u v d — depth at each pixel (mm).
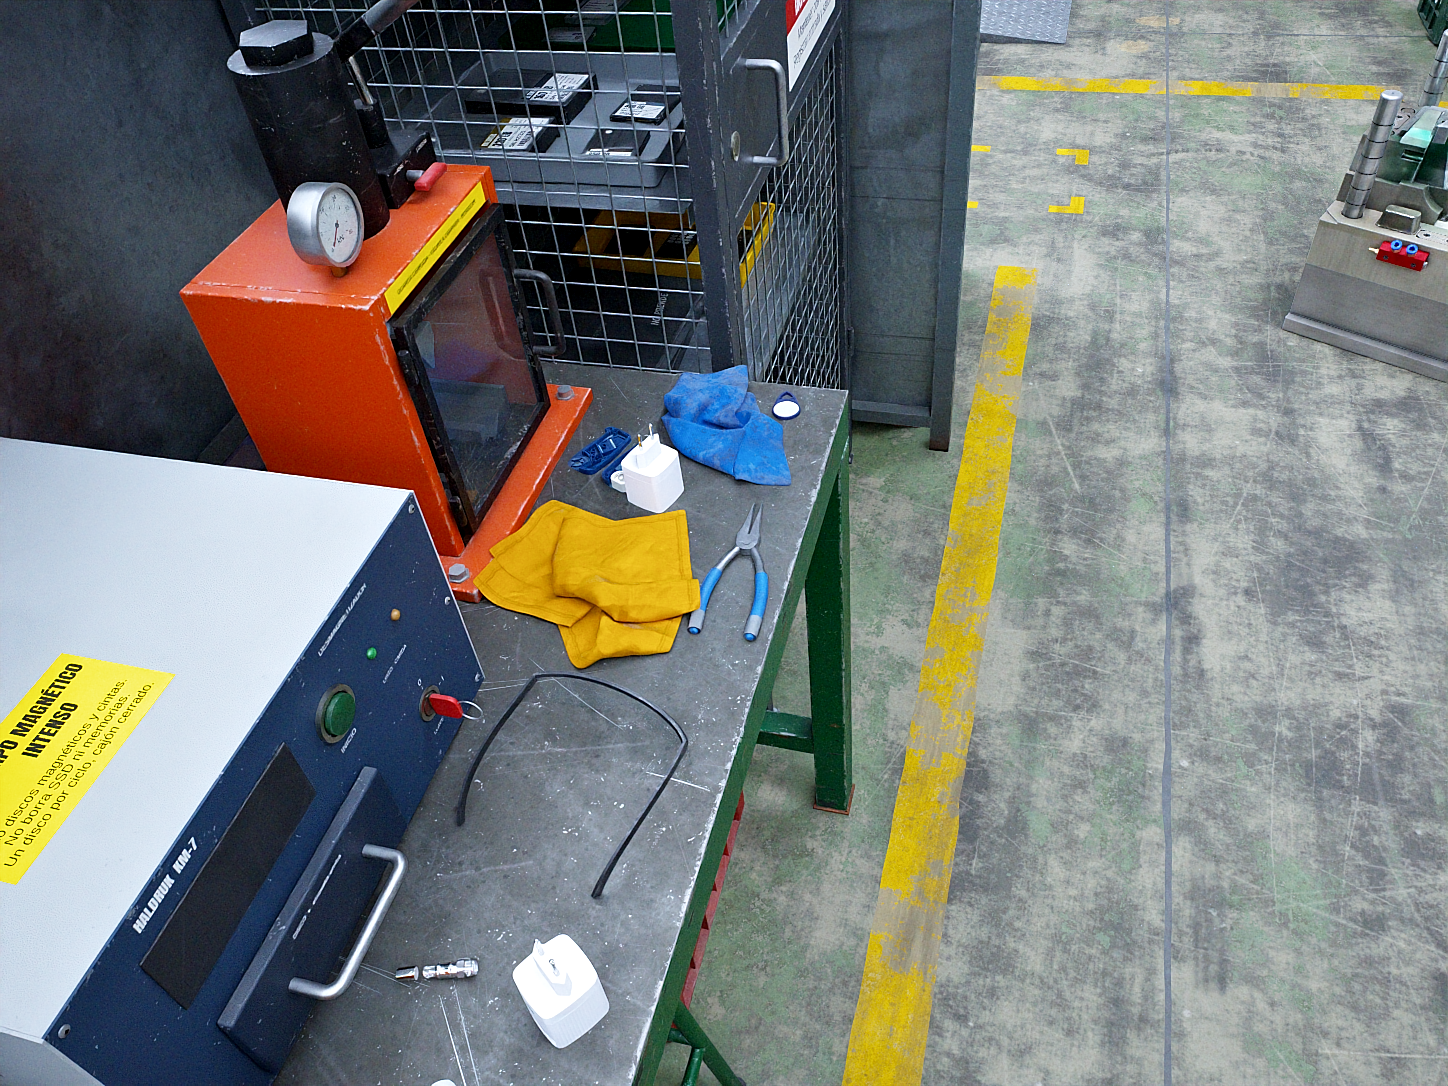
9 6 975
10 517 841
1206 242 2843
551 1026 734
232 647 726
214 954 666
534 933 820
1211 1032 1493
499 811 896
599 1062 750
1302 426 2323
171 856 622
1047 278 2791
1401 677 1864
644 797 894
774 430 1185
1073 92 3512
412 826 893
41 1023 557
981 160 3251
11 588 785
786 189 2066
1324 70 3469
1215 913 1607
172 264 1196
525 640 1023
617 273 1802
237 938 689
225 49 1230
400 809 864
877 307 2194
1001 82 3607
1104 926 1608
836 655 1500
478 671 964
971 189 3137
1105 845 1697
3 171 990
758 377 1538
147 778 658
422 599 855
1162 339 2574
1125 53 3682
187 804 642
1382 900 1599
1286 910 1601
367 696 797
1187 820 1714
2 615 766
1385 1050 1458
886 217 2053
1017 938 1607
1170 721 1843
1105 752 1812
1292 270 2723
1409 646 1907
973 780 1797
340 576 764
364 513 808
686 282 1765
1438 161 2292
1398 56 3494
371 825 798
